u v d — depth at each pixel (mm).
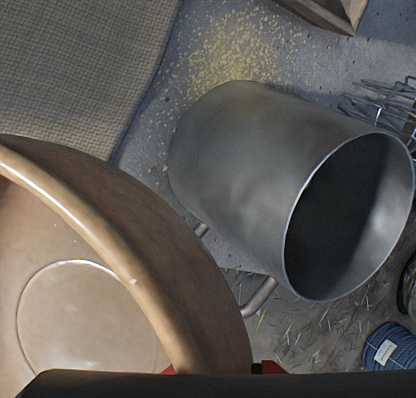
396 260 2375
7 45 432
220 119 502
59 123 472
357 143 522
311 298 464
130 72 490
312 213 562
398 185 502
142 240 115
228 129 489
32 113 458
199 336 111
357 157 531
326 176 564
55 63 456
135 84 495
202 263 130
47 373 50
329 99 628
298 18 574
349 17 549
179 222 137
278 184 432
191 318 111
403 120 651
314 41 593
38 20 438
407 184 494
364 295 2326
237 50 546
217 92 531
